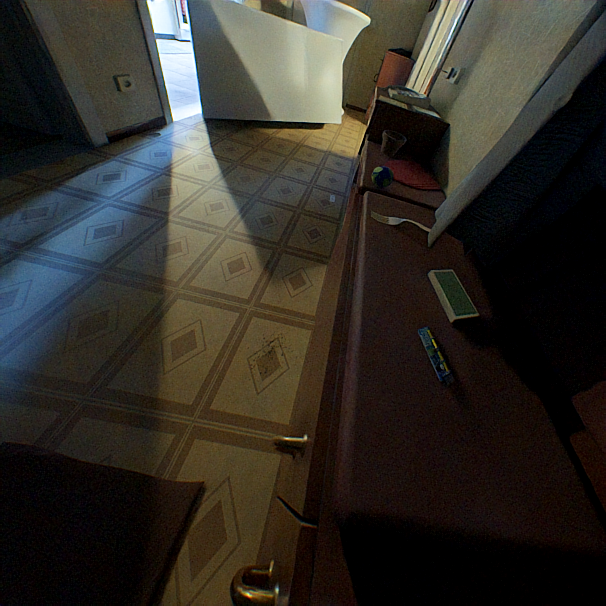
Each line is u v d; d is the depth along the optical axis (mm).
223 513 399
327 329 374
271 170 1322
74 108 936
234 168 1233
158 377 511
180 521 378
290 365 599
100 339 534
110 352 521
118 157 1043
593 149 249
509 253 395
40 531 340
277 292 747
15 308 535
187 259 750
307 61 1697
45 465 384
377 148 981
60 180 854
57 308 557
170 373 522
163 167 1076
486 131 684
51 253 649
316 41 1708
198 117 1598
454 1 1854
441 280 397
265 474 446
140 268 685
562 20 519
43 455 391
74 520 354
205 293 681
